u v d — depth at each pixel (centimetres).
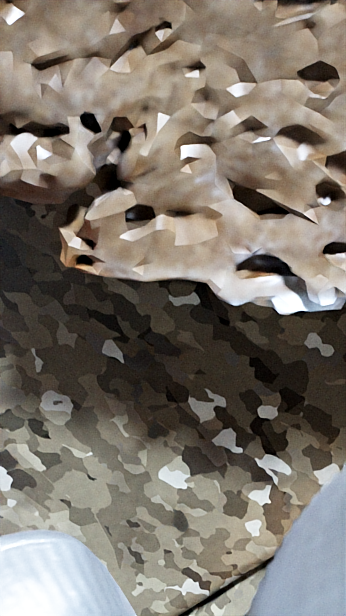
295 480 23.7
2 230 20.7
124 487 23.5
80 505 23.7
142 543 24.2
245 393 22.6
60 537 11.7
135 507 23.8
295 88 18.1
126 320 21.7
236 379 22.5
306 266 19.3
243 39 17.7
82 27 17.5
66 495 23.5
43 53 17.7
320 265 19.3
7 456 23.0
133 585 24.8
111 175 20.3
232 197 19.0
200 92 18.1
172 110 18.2
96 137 18.3
